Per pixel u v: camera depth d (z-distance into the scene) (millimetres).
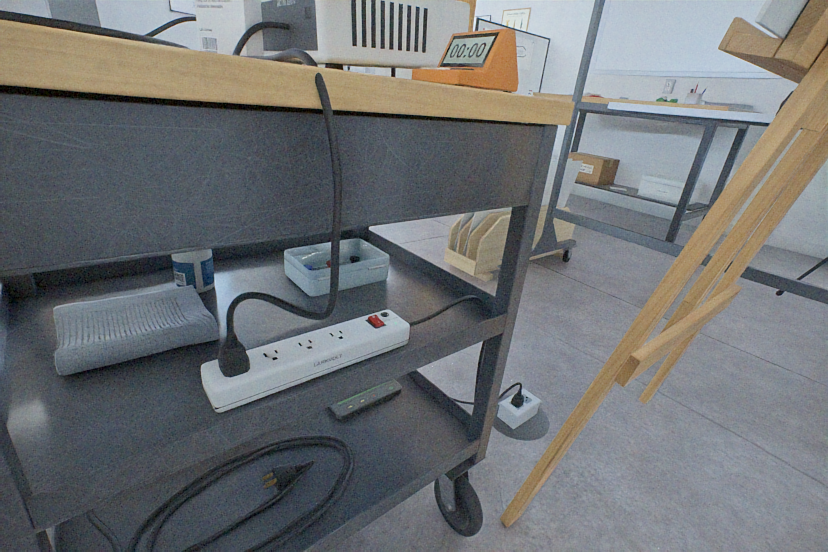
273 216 339
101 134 251
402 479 675
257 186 321
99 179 258
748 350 1586
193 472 650
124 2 6348
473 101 416
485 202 505
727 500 942
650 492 938
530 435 1057
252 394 440
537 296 1847
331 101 322
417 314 662
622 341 640
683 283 596
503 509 861
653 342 678
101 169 257
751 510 926
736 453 1080
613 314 1756
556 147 7620
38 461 361
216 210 308
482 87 443
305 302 662
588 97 3032
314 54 473
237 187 312
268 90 290
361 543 768
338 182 322
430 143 416
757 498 957
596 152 3948
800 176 794
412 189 423
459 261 1965
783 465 1060
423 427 786
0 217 237
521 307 1731
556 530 831
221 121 289
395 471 688
